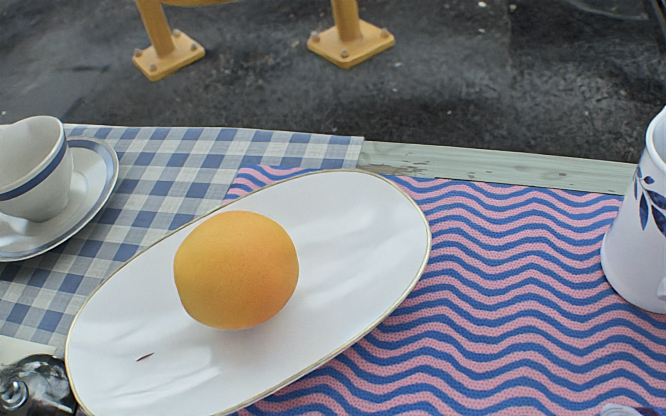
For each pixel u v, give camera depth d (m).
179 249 0.297
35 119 0.426
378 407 0.287
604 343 0.286
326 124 1.678
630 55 1.696
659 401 0.256
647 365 0.271
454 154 0.406
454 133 1.562
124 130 0.497
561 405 0.268
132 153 0.471
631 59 1.680
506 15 1.957
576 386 0.273
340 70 1.860
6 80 2.321
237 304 0.283
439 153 0.409
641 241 0.273
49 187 0.395
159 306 0.340
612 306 0.300
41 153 0.445
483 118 1.586
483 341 0.302
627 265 0.290
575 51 1.748
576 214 0.349
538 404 0.272
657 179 0.249
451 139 1.547
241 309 0.284
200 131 0.474
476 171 0.391
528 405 0.272
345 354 0.312
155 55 2.089
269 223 0.302
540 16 1.925
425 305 0.325
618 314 0.296
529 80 1.675
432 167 0.401
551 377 0.280
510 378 0.284
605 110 1.531
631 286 0.292
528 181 0.377
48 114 2.025
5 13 2.961
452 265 0.340
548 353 0.289
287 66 1.931
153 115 1.873
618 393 0.265
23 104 2.126
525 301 0.314
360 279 0.328
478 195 0.374
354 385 0.298
